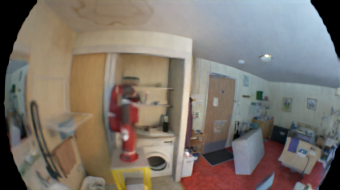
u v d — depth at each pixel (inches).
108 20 29.97
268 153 81.16
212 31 39.77
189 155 66.32
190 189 53.46
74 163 31.51
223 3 20.41
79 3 13.33
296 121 76.35
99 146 44.06
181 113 54.90
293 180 26.41
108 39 38.80
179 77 60.64
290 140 44.34
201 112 91.57
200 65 84.66
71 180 24.51
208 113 94.07
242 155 61.91
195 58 82.18
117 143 51.17
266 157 75.10
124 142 35.18
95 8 19.87
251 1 14.69
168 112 82.22
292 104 85.72
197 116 88.69
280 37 23.66
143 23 36.71
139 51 43.91
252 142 65.22
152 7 26.32
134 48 42.99
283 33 20.01
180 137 55.91
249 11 19.51
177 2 23.72
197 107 89.65
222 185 54.03
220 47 55.92
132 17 31.30
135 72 71.22
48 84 20.12
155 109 79.18
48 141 18.05
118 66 50.55
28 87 8.73
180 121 55.86
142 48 44.09
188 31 43.11
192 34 45.66
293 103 83.97
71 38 28.45
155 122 80.49
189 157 63.99
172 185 57.03
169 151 63.81
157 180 60.76
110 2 19.61
